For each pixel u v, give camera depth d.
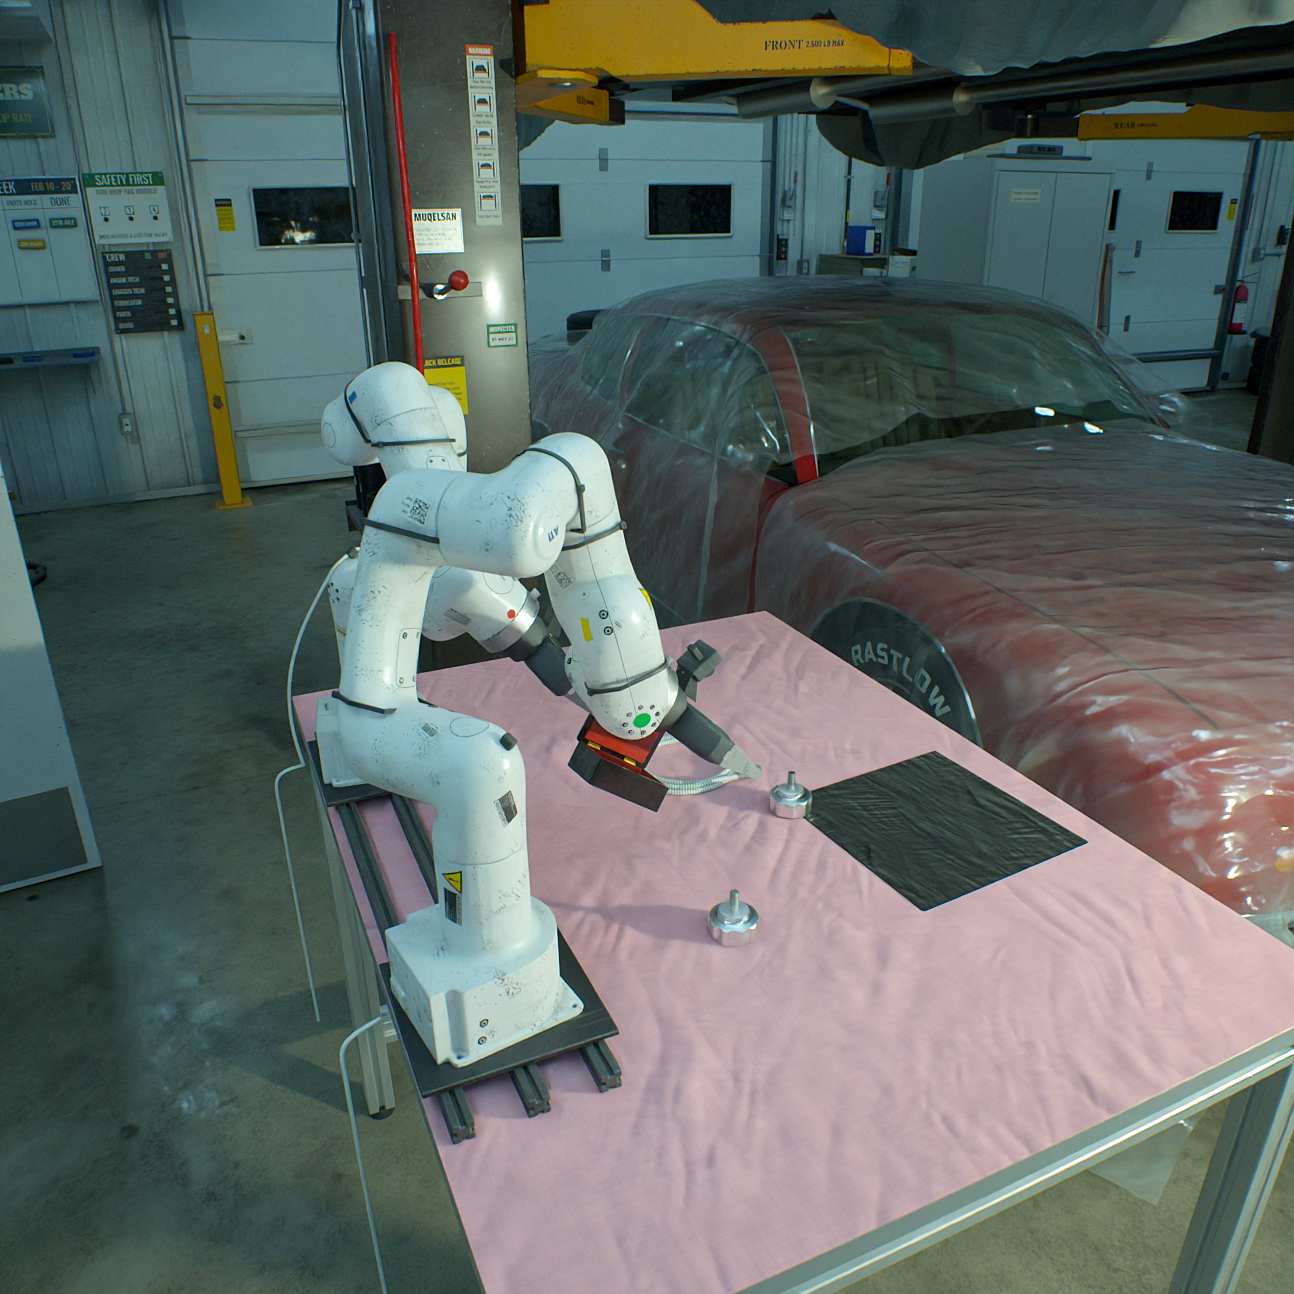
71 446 5.833
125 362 5.785
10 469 5.748
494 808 0.829
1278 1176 1.754
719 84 3.297
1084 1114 0.847
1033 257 5.502
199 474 6.175
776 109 3.386
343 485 6.329
